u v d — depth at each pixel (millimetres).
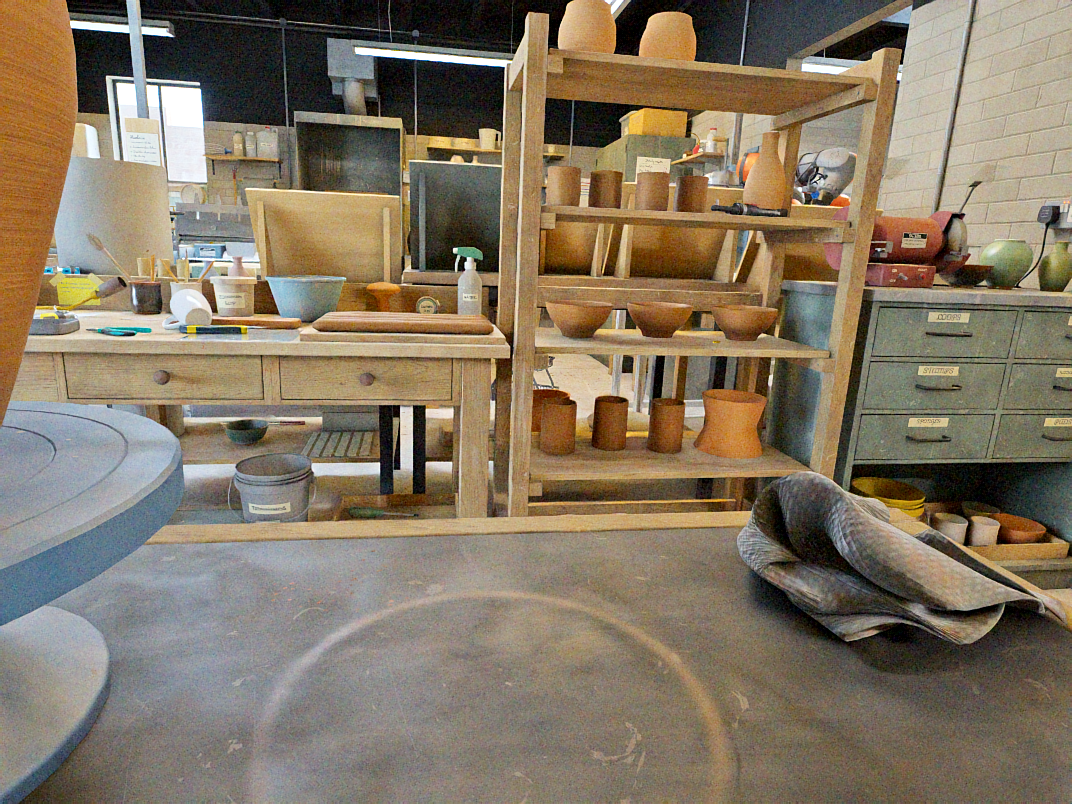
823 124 6252
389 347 1449
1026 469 2128
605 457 1760
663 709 277
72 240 2056
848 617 339
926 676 306
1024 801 236
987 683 303
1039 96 2150
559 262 2200
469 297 1911
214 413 2908
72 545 191
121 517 210
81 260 2067
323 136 6001
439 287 1991
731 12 4339
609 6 1527
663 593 372
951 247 1817
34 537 186
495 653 310
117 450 263
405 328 1488
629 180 4902
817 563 368
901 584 316
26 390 1397
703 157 4460
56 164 222
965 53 2447
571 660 307
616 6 4030
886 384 1686
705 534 453
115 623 322
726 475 1690
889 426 1718
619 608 354
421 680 289
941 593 307
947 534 1961
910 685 299
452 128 6312
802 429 1928
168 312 1869
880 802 233
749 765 248
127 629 317
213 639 312
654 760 249
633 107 6404
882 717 277
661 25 1569
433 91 6207
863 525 335
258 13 5834
